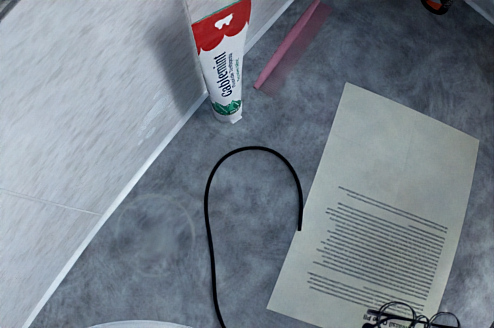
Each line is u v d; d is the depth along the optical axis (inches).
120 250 16.05
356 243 16.17
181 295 15.62
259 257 16.04
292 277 15.82
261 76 17.90
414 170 16.96
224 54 12.12
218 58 12.11
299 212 16.37
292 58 18.25
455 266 15.85
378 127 17.45
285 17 18.87
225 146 17.21
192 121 17.49
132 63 10.70
